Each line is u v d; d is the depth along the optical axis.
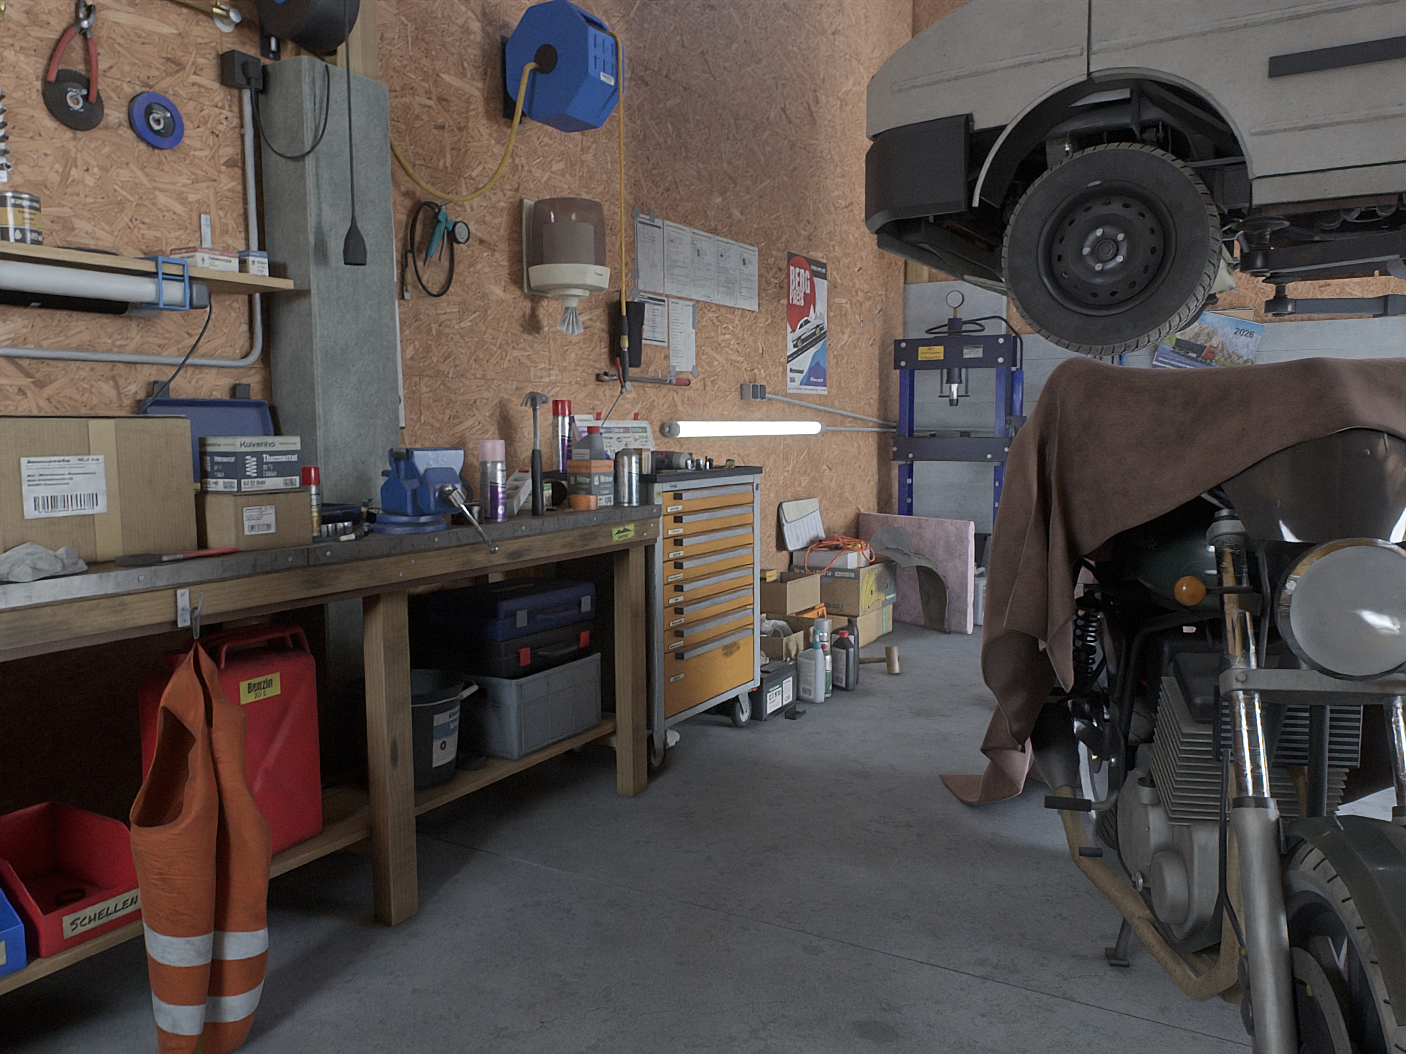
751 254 5.010
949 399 6.287
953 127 3.467
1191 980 1.826
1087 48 3.246
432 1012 2.044
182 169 2.535
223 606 1.943
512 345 3.582
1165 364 5.995
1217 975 1.684
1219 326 5.868
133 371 2.453
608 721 3.251
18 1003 2.085
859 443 6.274
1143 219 3.276
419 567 2.361
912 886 2.588
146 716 2.085
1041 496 1.706
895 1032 1.967
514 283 3.577
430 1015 2.033
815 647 4.279
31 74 2.234
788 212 5.332
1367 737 2.025
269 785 2.216
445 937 2.344
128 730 2.480
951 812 3.080
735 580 3.748
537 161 3.652
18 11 2.207
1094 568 2.590
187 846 1.790
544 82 3.330
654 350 4.333
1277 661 1.764
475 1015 2.032
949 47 3.470
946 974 2.173
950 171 3.485
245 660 2.192
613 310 4.075
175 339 2.538
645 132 4.209
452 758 2.712
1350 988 1.340
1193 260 3.192
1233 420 1.526
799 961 2.229
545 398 2.840
